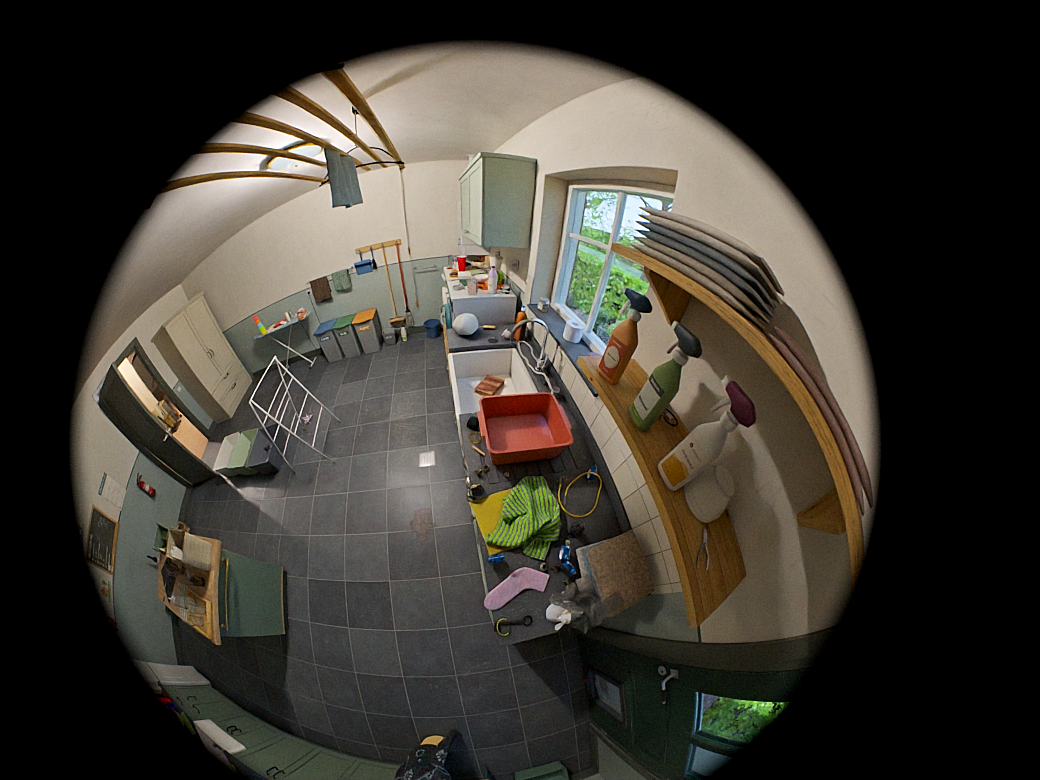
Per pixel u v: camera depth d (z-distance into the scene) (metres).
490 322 1.744
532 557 0.798
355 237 1.906
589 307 3.754
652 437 0.472
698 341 0.272
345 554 1.585
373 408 2.465
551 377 1.365
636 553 0.629
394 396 2.564
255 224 1.069
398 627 1.295
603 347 1.098
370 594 1.422
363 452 2.138
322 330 2.587
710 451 0.275
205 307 1.452
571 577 0.745
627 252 0.311
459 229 1.939
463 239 1.951
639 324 0.596
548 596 0.711
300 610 1.251
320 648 1.092
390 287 2.635
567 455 1.050
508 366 1.729
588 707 0.832
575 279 3.970
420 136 0.589
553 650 1.186
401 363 2.924
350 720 0.723
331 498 1.856
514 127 0.478
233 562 0.853
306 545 1.588
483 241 1.155
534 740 0.694
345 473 2.004
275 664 0.870
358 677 1.004
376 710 0.840
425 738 0.718
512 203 0.921
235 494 1.781
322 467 2.034
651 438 0.470
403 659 1.148
